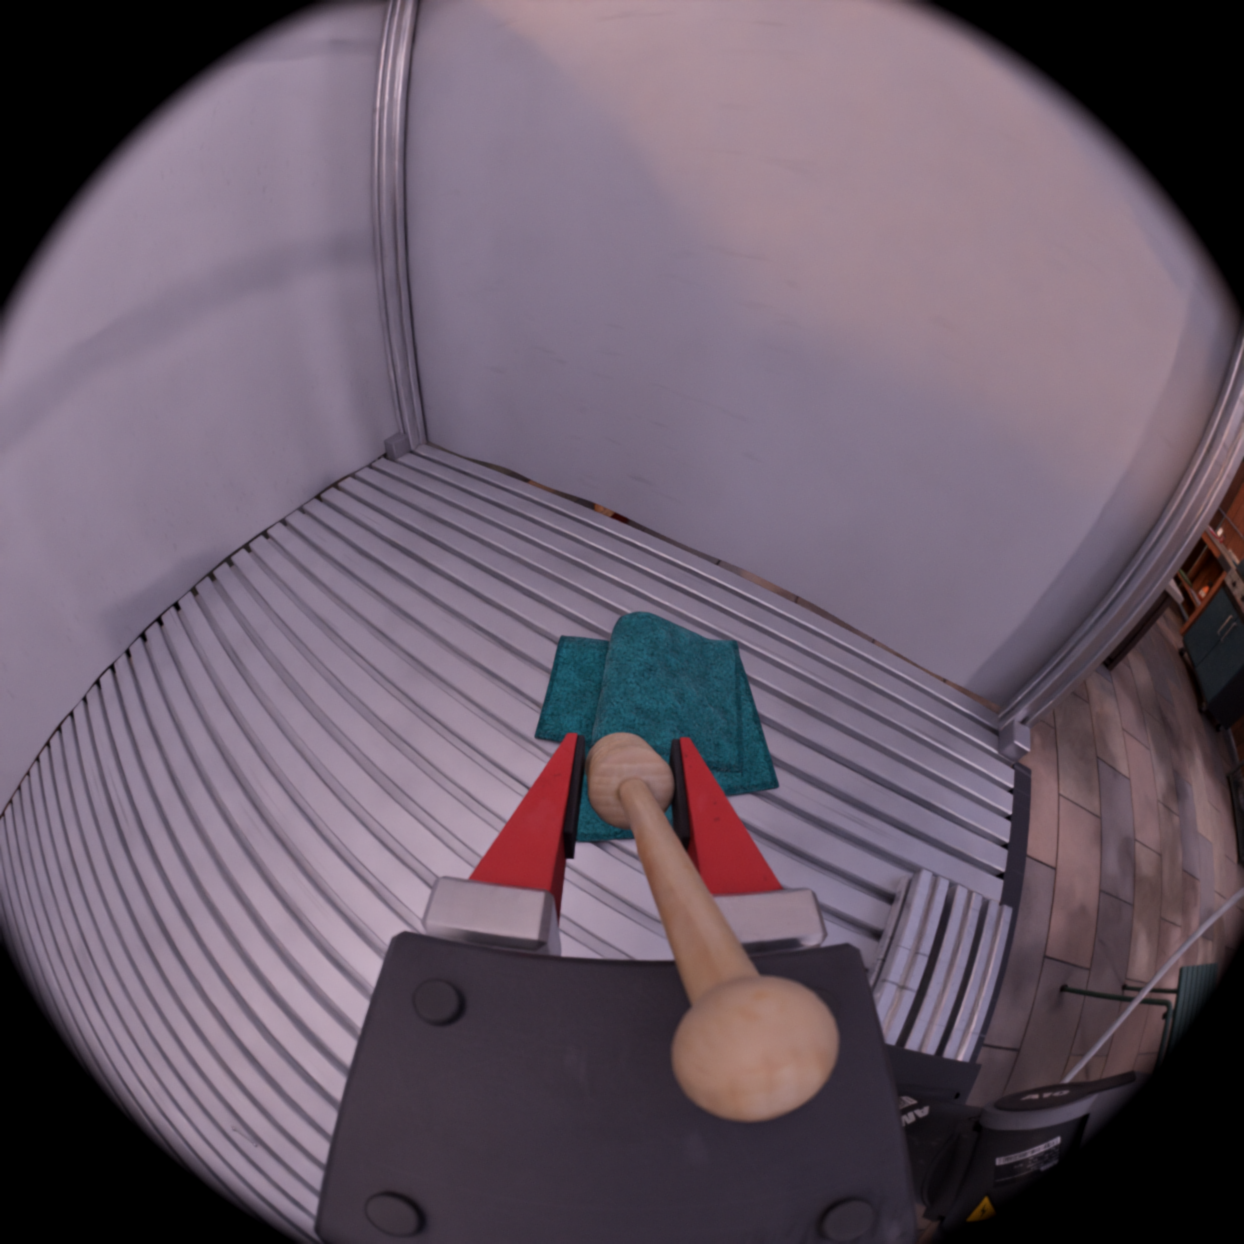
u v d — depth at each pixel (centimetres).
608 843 30.0
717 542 47.8
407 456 60.0
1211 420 9.7
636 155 24.4
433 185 32.5
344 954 21.0
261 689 33.2
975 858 27.9
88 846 17.9
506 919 6.2
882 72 10.2
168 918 17.9
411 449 60.9
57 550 20.5
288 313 35.5
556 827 8.5
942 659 39.4
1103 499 21.2
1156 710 128.6
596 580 45.3
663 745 31.4
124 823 21.2
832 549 40.8
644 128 22.1
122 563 29.7
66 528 21.1
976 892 23.3
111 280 13.4
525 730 34.0
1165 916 57.8
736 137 19.9
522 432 52.5
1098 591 25.3
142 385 23.9
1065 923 72.2
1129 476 18.6
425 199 34.3
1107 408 17.2
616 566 46.9
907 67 8.7
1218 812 78.3
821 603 45.3
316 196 27.5
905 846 29.0
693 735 32.9
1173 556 16.6
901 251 20.9
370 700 34.1
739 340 32.6
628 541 50.3
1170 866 71.5
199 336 27.1
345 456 54.5
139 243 13.7
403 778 30.2
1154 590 18.8
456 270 40.0
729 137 20.2
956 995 18.3
